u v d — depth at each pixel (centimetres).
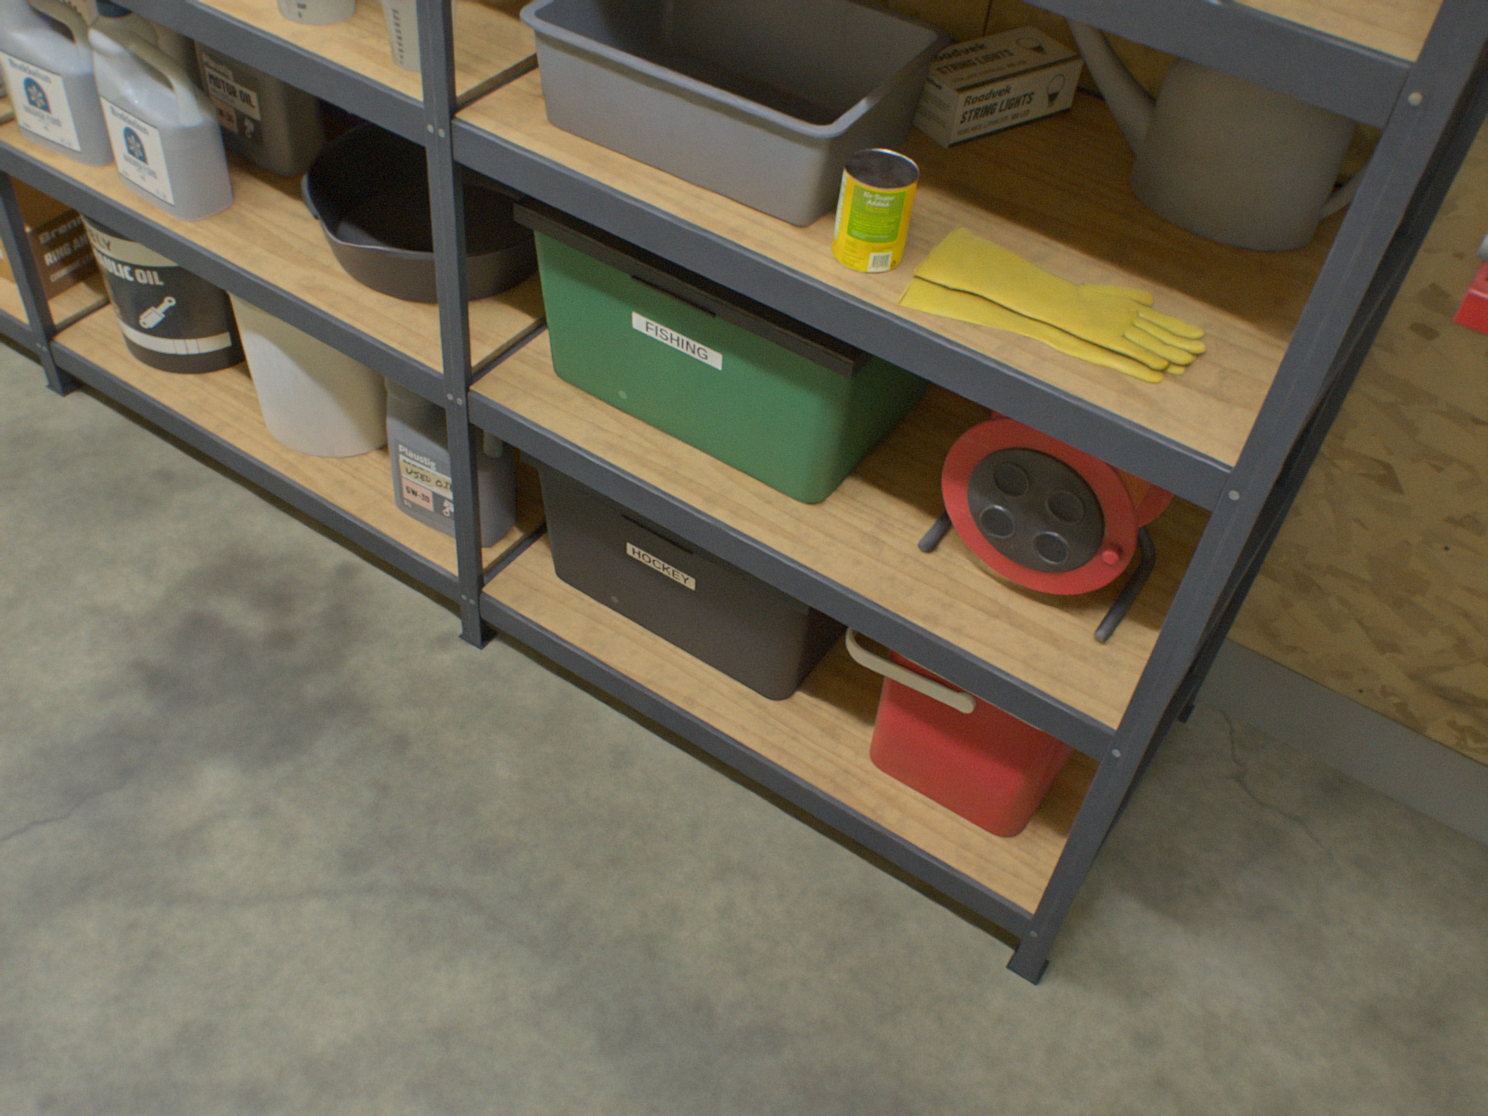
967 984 197.3
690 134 155.4
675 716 211.0
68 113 216.9
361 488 236.4
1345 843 219.2
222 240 212.9
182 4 180.1
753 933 199.8
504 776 214.2
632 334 182.1
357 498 234.8
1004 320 147.4
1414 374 184.3
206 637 227.4
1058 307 147.5
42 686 218.2
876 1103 184.6
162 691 219.5
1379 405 189.4
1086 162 171.4
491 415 193.6
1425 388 184.6
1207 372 144.7
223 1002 186.2
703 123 153.4
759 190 155.3
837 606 176.4
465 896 199.9
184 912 194.5
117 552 238.1
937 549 181.1
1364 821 222.4
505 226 221.1
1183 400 141.2
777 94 175.6
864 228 147.7
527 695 225.1
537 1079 182.9
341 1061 182.2
